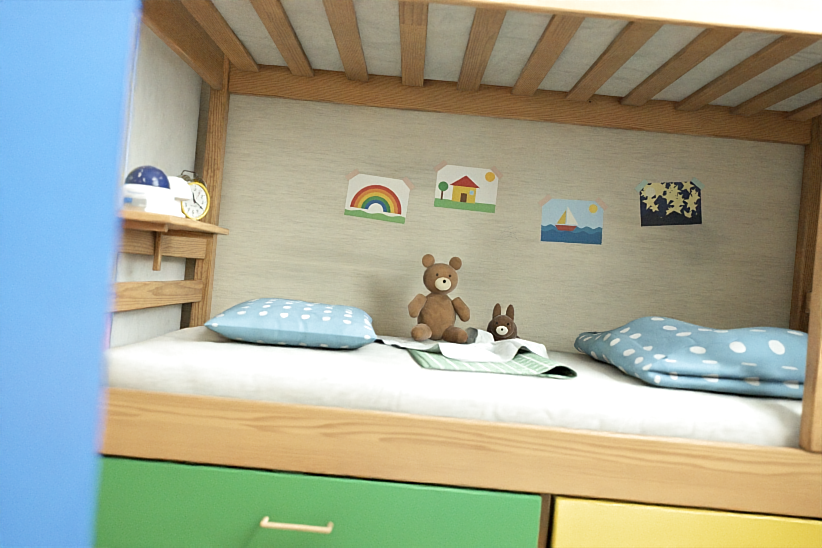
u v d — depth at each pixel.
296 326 1.621
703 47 1.713
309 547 1.374
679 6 1.374
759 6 1.375
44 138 0.403
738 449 1.375
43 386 0.427
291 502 1.374
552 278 2.368
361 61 2.080
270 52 2.132
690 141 2.368
